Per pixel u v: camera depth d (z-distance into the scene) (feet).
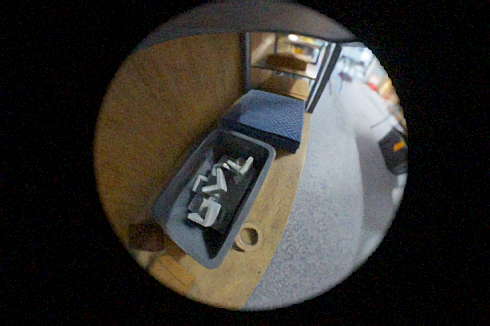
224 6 0.298
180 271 0.713
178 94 1.299
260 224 1.183
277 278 1.110
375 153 2.472
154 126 1.158
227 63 1.862
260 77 3.682
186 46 0.959
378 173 2.051
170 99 1.218
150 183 1.347
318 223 1.612
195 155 1.112
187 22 0.432
